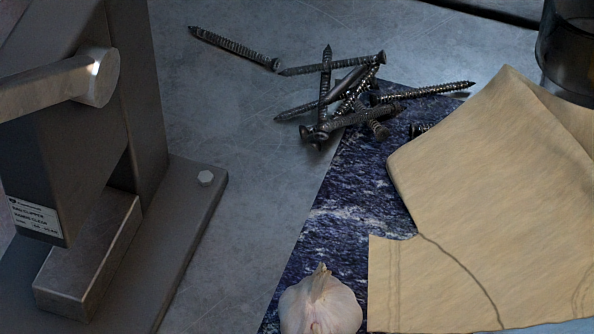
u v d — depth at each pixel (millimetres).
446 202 994
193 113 1063
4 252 985
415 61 1090
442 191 997
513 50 1096
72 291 919
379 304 954
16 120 774
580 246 959
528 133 1008
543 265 955
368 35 1107
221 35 1109
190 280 974
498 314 941
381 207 1005
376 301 956
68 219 851
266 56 1085
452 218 988
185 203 996
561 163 995
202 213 990
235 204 1012
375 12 1122
